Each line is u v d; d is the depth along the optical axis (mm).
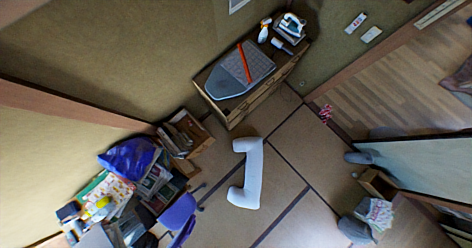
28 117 612
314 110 2229
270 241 1879
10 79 473
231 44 1268
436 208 1982
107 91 777
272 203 1967
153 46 766
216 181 2011
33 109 570
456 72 2385
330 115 2200
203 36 962
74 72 605
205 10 821
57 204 1264
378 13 992
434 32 2535
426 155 1401
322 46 1457
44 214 1241
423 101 2282
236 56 1220
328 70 1594
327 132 2166
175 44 854
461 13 2622
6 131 595
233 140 2062
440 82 2330
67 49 534
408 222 1944
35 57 493
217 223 1910
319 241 1887
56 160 890
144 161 1213
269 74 1244
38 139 713
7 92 482
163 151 1376
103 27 559
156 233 1879
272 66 1209
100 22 542
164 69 943
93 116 790
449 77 2346
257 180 1881
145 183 1248
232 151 2094
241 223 1914
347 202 1982
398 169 1787
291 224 1921
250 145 1968
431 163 1418
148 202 1265
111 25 572
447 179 1406
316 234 1902
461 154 1177
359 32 1146
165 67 936
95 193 1165
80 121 801
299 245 1875
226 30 1079
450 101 2289
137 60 762
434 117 2234
